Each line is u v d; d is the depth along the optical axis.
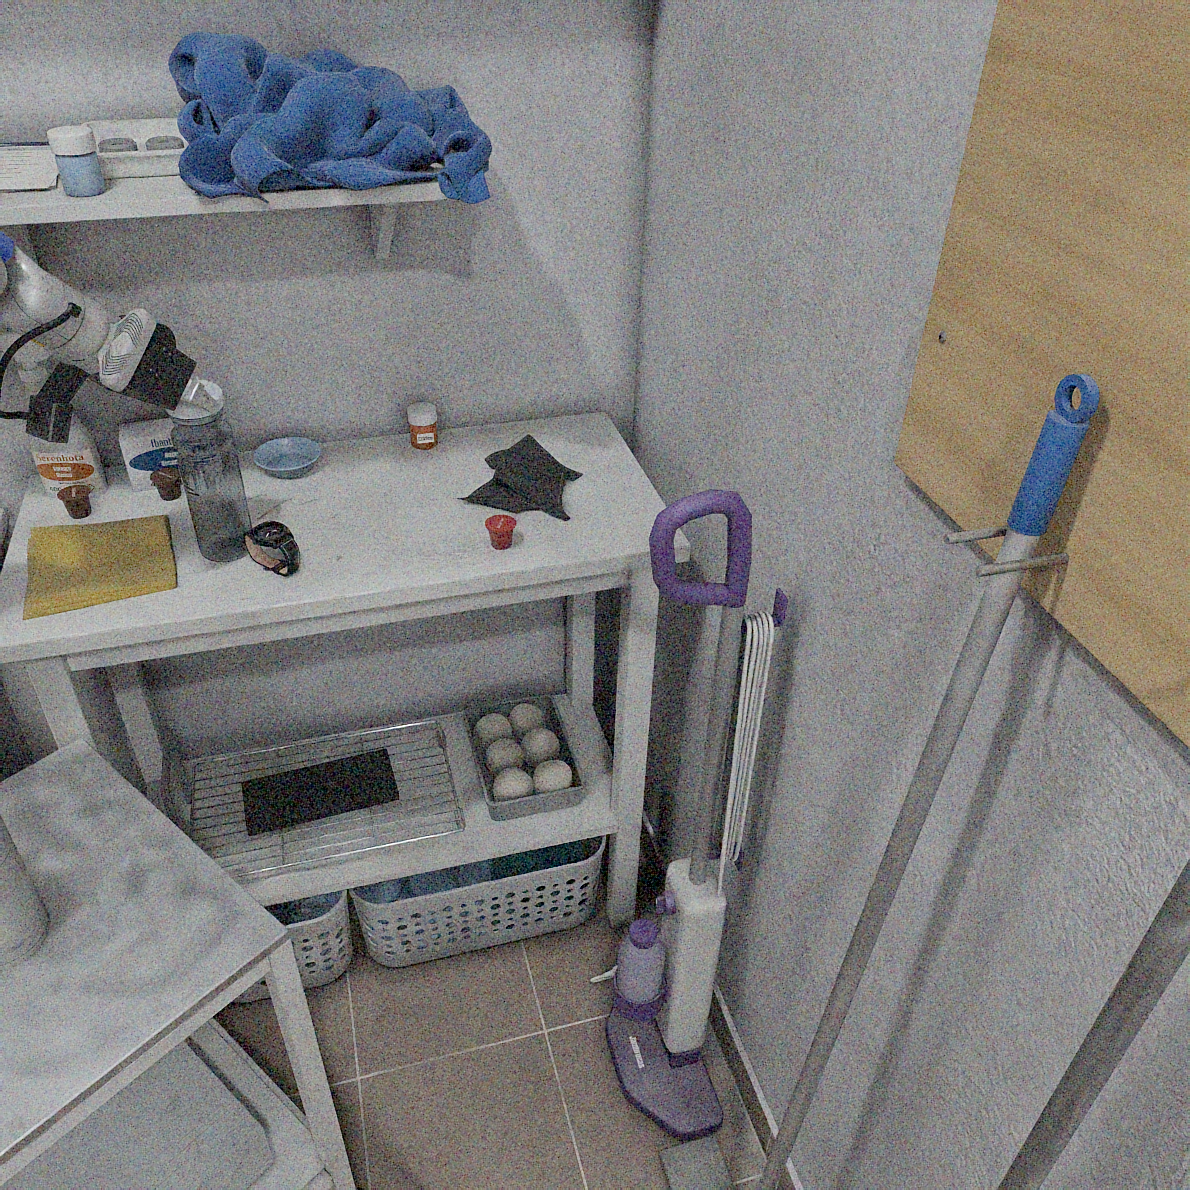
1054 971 0.850
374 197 1.172
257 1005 1.822
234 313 1.474
